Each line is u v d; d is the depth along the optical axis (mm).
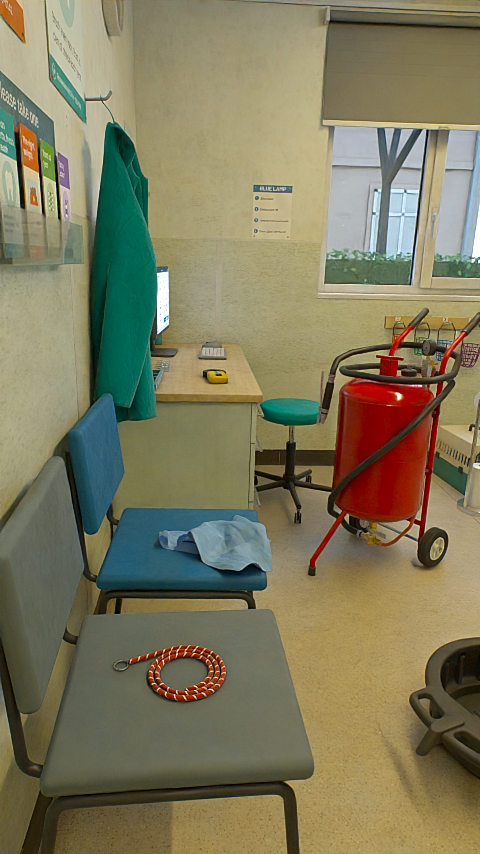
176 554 1546
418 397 2160
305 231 3243
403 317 3393
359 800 1385
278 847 1271
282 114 3073
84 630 1225
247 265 3273
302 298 3343
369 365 2490
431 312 3411
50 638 936
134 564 1490
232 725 987
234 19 2942
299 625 2030
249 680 1092
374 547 2603
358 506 2281
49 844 909
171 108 3033
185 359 2809
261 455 3593
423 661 1868
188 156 3100
